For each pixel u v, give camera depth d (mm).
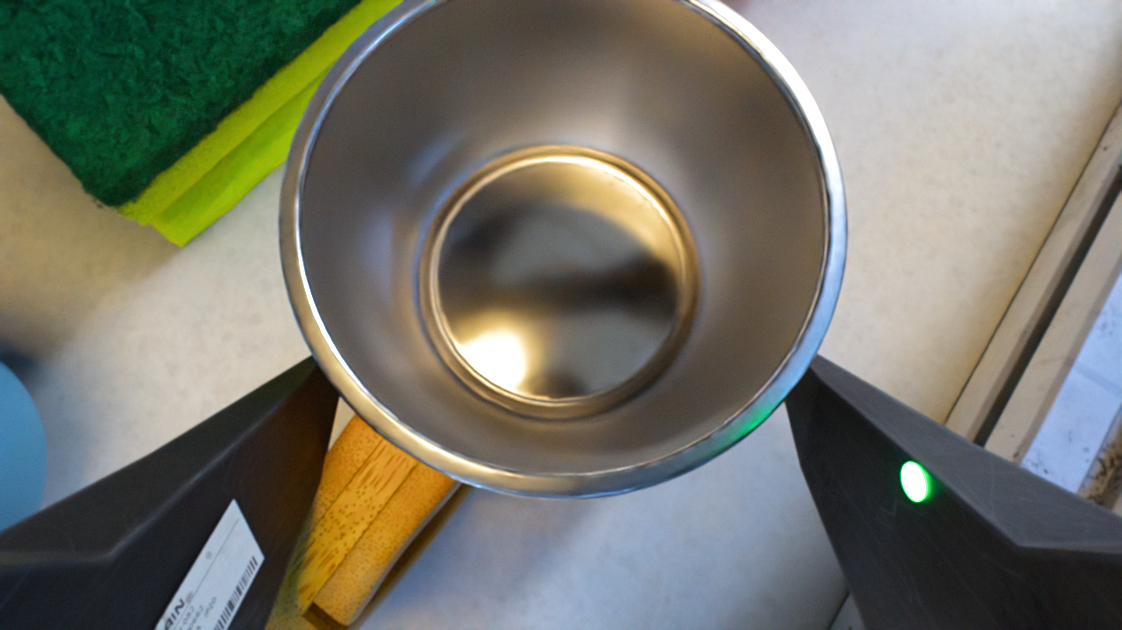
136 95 166
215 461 89
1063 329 169
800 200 118
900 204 209
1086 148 213
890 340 201
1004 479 83
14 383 176
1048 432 156
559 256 150
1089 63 219
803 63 217
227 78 168
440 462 100
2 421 164
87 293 200
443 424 124
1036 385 165
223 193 199
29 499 170
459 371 148
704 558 189
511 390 146
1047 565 68
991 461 87
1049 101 216
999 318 203
